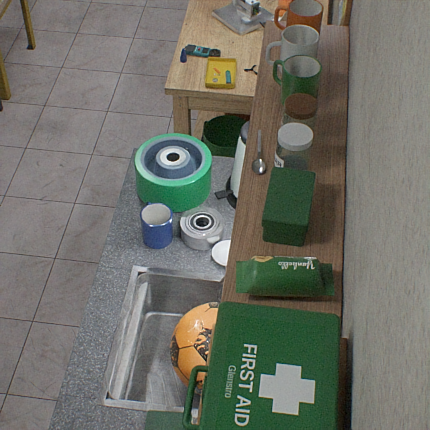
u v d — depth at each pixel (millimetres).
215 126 3084
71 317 2924
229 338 1059
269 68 1739
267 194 1382
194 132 3373
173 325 1994
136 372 1899
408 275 692
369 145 1139
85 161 3507
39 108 3760
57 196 3356
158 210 1978
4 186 3397
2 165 3487
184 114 2756
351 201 1338
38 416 2645
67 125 3676
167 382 1880
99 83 3895
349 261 1260
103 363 1748
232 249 1377
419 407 584
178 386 1873
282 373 1022
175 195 2010
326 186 1486
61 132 3641
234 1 2908
